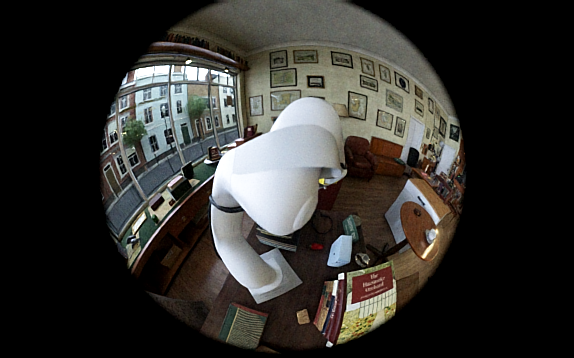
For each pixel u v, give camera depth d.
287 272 0.281
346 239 0.286
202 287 0.376
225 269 0.672
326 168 0.127
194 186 1.000
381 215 1.104
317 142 0.070
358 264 0.252
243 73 1.967
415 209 0.338
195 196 0.931
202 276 0.500
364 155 2.118
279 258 0.338
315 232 0.453
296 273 0.282
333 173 0.121
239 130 2.726
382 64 0.784
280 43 1.260
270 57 1.616
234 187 0.103
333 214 0.537
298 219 0.076
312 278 0.254
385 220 1.000
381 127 1.827
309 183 0.081
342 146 0.121
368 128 2.002
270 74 1.920
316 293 0.190
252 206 0.082
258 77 2.028
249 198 0.084
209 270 0.601
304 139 0.071
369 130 2.017
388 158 2.063
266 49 1.459
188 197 0.827
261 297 0.179
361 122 2.000
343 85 1.660
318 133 0.072
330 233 0.435
